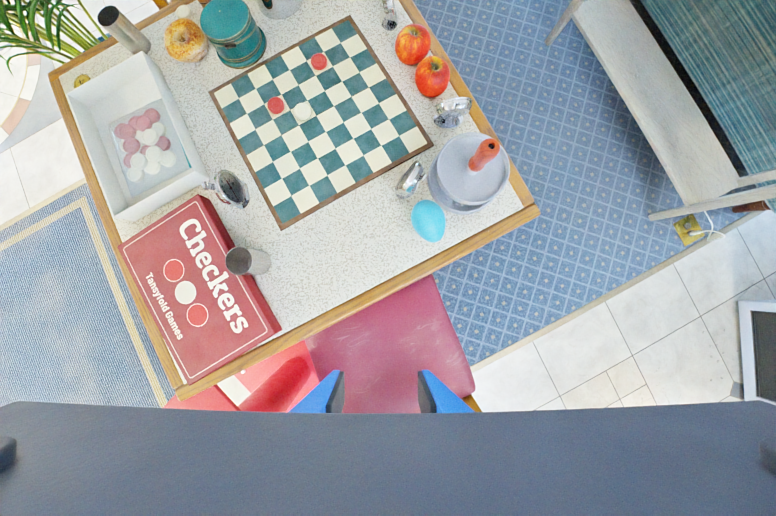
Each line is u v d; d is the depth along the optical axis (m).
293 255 0.521
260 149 0.531
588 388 1.204
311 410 0.079
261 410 0.767
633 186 1.262
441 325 0.767
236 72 0.550
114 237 0.532
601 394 1.200
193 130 0.544
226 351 0.475
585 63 1.309
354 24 0.545
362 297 0.512
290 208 0.522
